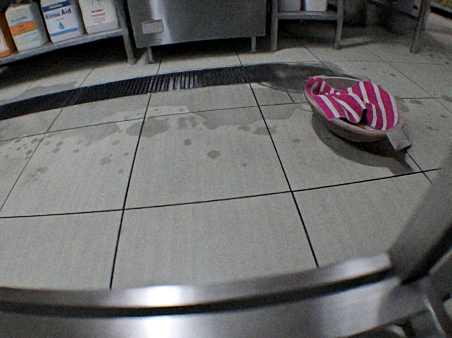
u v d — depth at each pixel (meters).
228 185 0.646
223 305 0.241
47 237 0.539
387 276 0.251
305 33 1.629
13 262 0.484
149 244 0.529
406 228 0.220
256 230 0.546
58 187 0.662
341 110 0.667
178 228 0.558
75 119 0.932
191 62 1.273
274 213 0.576
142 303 0.230
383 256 0.252
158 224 0.567
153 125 0.860
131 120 0.893
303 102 0.932
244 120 0.854
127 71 1.251
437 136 0.758
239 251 0.511
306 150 0.730
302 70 1.147
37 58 1.721
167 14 1.112
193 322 0.217
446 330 0.182
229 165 0.699
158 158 0.733
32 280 0.456
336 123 0.643
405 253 0.221
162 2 1.072
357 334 0.197
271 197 0.611
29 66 1.589
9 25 1.083
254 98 0.961
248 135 0.793
